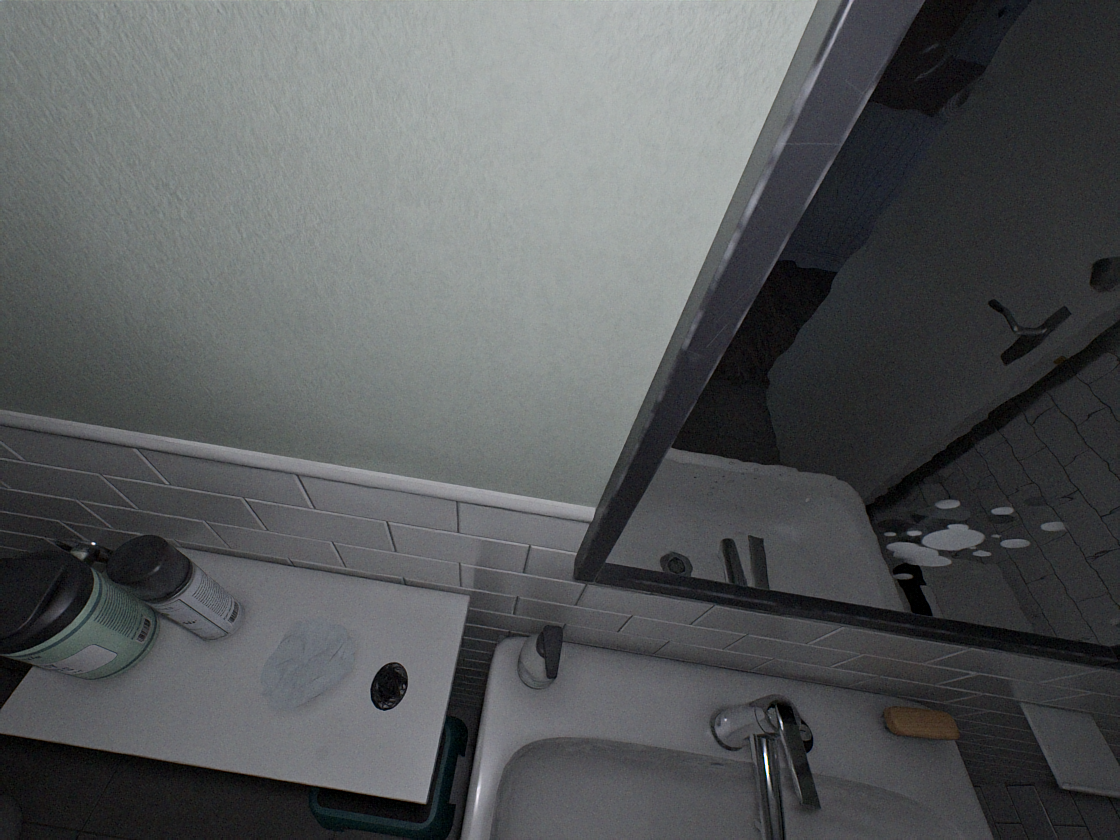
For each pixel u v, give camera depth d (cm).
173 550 43.0
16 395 38.1
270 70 18.0
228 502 48.7
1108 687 57.1
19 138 21.4
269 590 58.0
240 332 29.2
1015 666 55.7
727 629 58.6
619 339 25.8
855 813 69.7
